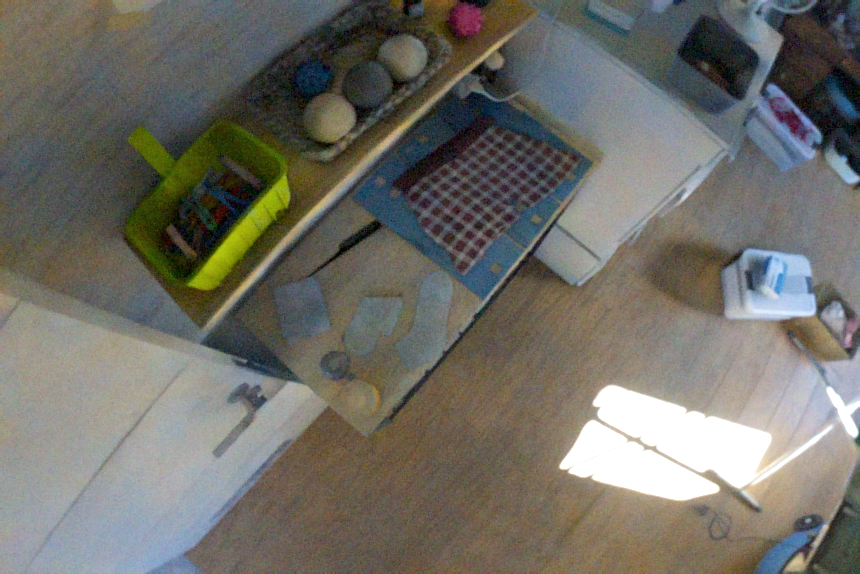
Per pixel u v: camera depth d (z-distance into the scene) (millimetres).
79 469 503
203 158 557
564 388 1926
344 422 1857
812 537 1520
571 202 1521
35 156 373
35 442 382
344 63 664
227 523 1718
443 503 1790
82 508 574
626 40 926
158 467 760
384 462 1824
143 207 513
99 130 436
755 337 2014
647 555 1744
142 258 580
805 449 1873
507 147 1172
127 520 791
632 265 2077
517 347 1963
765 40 961
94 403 454
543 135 1195
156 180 581
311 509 1758
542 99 1205
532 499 1804
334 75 658
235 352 1232
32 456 388
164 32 421
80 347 376
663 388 1938
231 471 1282
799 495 1810
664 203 1188
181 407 682
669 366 1964
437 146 1175
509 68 1187
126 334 441
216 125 541
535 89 1188
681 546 1753
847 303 1883
